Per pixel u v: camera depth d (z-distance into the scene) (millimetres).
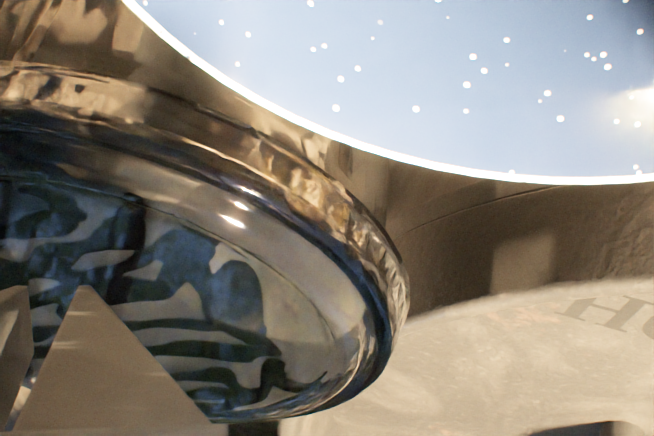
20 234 172
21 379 151
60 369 119
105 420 105
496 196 226
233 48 139
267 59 142
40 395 111
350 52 148
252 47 141
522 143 146
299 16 146
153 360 122
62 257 176
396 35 151
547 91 149
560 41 151
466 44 152
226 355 195
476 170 145
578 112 146
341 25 149
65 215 165
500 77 150
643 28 148
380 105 147
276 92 141
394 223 248
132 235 166
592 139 144
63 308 191
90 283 182
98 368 119
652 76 145
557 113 147
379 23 151
